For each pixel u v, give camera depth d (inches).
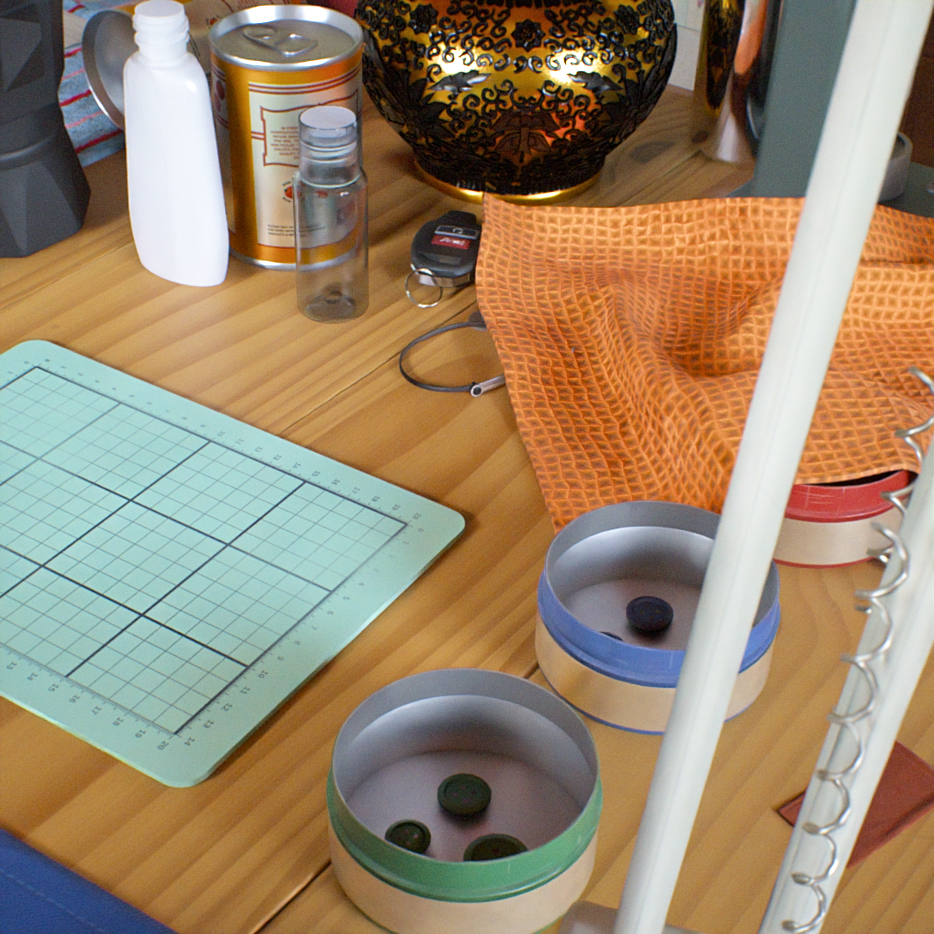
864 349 30.99
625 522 24.90
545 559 23.59
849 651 24.60
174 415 28.68
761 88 35.34
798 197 31.64
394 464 27.96
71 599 24.87
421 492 27.37
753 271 32.59
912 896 21.04
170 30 29.45
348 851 20.12
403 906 19.85
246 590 25.13
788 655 24.50
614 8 32.68
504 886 19.58
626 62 32.82
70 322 31.20
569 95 32.42
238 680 23.60
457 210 35.06
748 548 10.36
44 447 27.85
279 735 22.96
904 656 10.45
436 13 32.38
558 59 32.15
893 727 10.95
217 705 23.20
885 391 26.92
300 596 25.05
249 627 24.48
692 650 11.12
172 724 22.89
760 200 32.02
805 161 31.22
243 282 32.51
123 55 36.26
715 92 35.86
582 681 22.99
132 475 27.31
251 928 20.40
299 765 22.53
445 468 27.91
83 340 30.73
